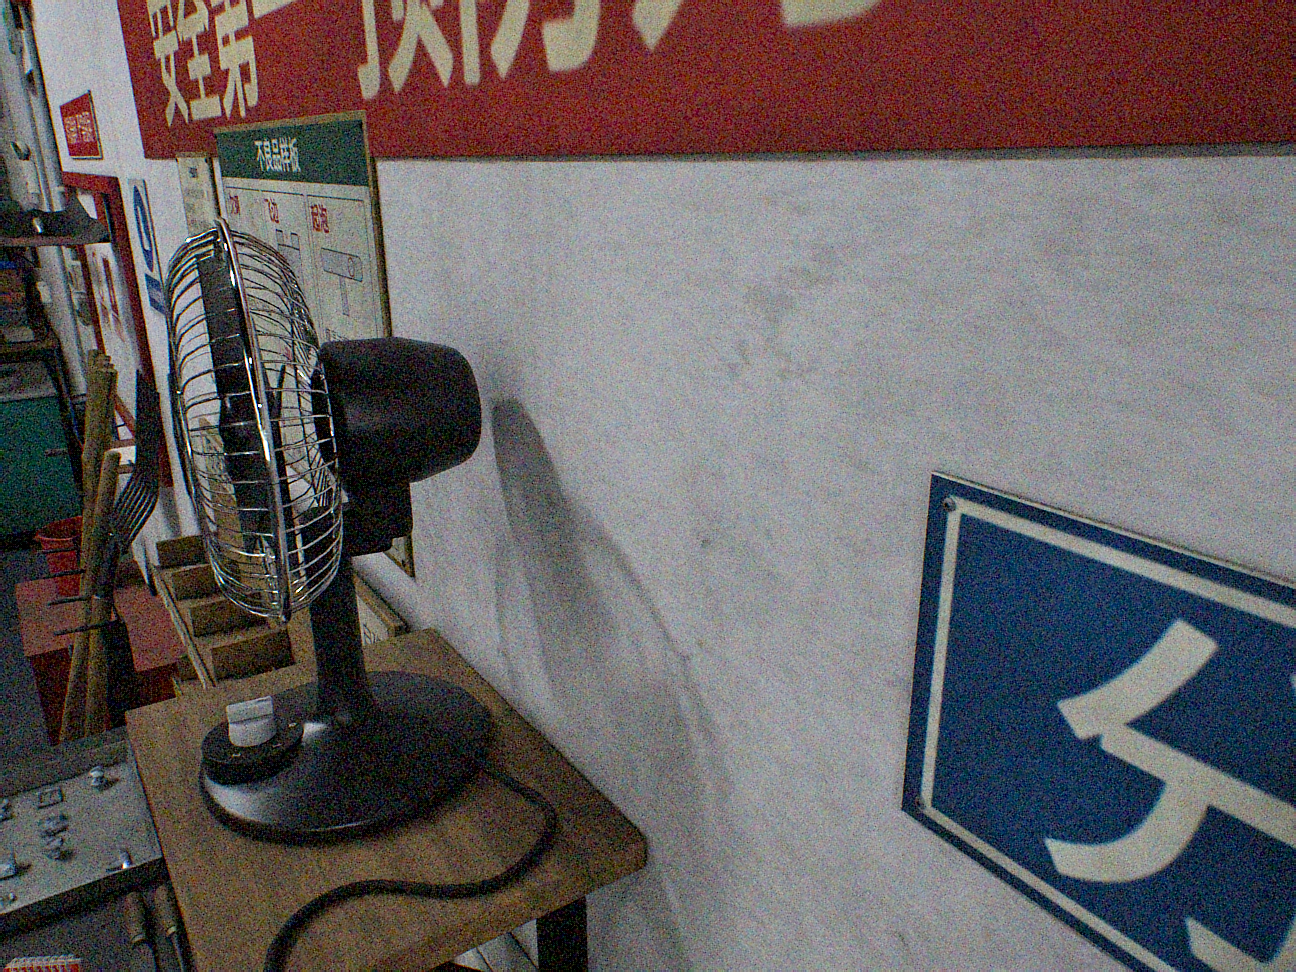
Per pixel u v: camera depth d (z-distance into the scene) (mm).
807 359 439
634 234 535
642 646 614
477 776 721
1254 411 286
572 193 582
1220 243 285
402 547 973
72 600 1911
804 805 503
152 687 2588
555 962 802
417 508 929
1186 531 309
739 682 532
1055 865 371
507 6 596
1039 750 367
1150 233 301
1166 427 308
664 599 581
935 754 412
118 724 2354
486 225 688
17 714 3364
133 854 1487
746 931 574
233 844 653
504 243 670
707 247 484
